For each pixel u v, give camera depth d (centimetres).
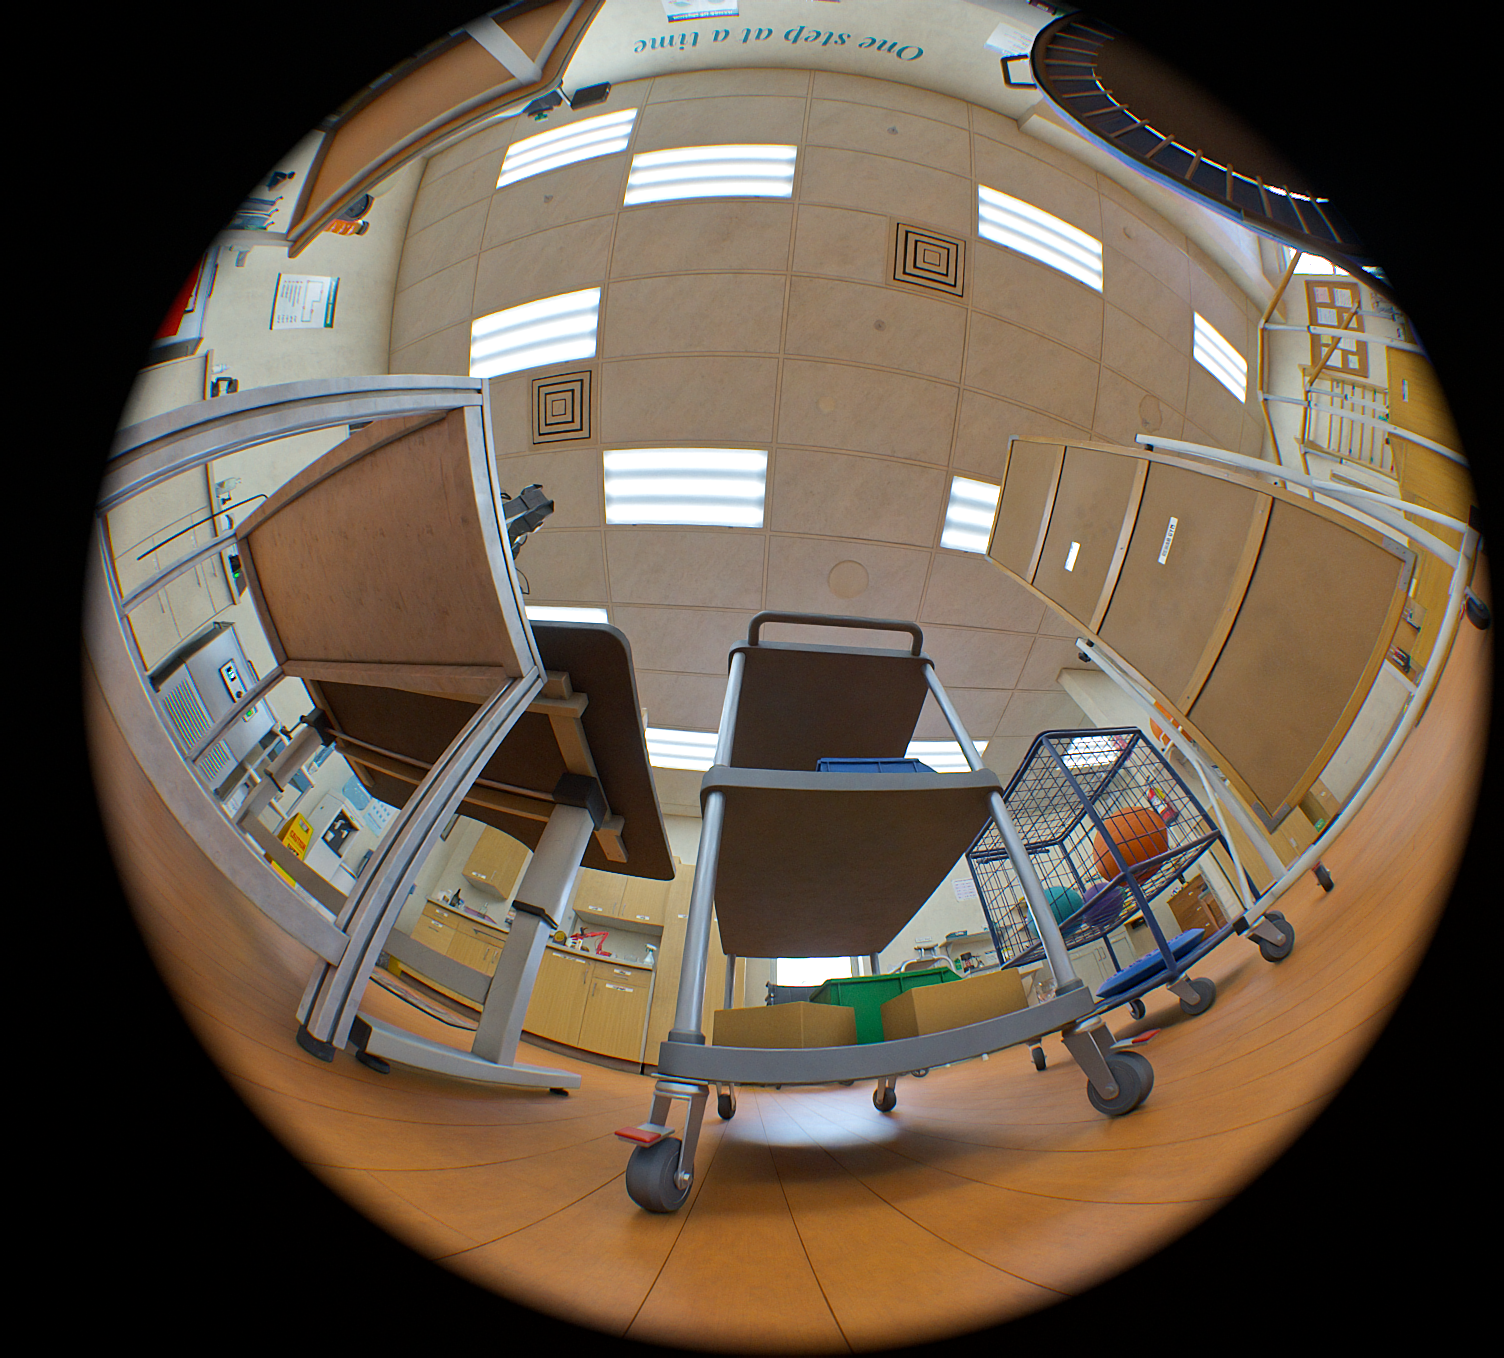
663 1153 11.1
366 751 84.5
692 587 284.7
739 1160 20.4
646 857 101.6
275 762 49.4
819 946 83.3
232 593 60.0
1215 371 158.4
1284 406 129.1
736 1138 30.9
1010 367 199.2
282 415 8.8
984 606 294.4
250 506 75.6
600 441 226.8
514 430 215.0
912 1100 58.6
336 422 15.7
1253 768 40.9
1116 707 273.8
